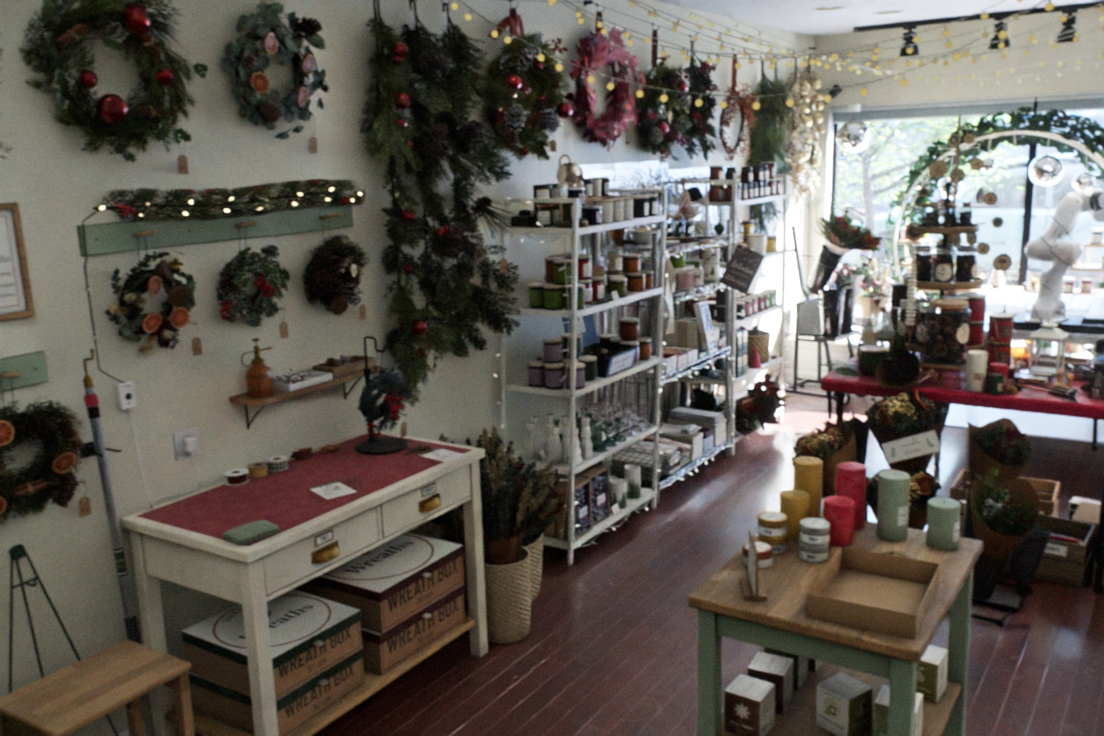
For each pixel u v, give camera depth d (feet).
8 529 8.388
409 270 11.557
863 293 22.431
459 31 12.247
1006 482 11.611
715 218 19.719
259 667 8.534
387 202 11.839
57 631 8.841
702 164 19.077
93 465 8.970
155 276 8.893
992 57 21.645
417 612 10.439
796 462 7.931
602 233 16.056
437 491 10.376
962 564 7.130
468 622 11.155
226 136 9.839
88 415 8.757
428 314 12.032
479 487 10.968
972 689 10.391
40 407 8.514
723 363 18.740
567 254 13.864
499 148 13.601
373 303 11.794
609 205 13.377
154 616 9.347
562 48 13.722
